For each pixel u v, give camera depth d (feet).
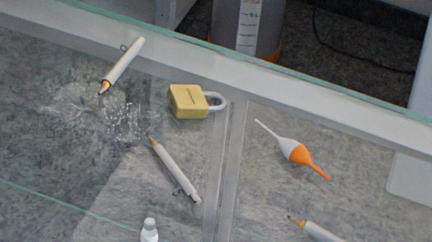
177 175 3.783
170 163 3.817
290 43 9.014
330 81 8.721
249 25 8.420
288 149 3.854
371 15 9.137
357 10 9.168
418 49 9.022
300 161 3.836
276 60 8.850
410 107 7.097
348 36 9.098
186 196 3.741
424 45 6.727
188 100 3.994
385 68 8.840
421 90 6.959
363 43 9.046
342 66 8.845
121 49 4.254
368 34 9.126
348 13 9.231
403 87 8.703
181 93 4.014
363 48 9.003
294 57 8.899
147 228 3.542
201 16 9.213
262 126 3.954
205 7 9.294
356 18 9.229
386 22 9.115
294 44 9.007
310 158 3.843
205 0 9.358
